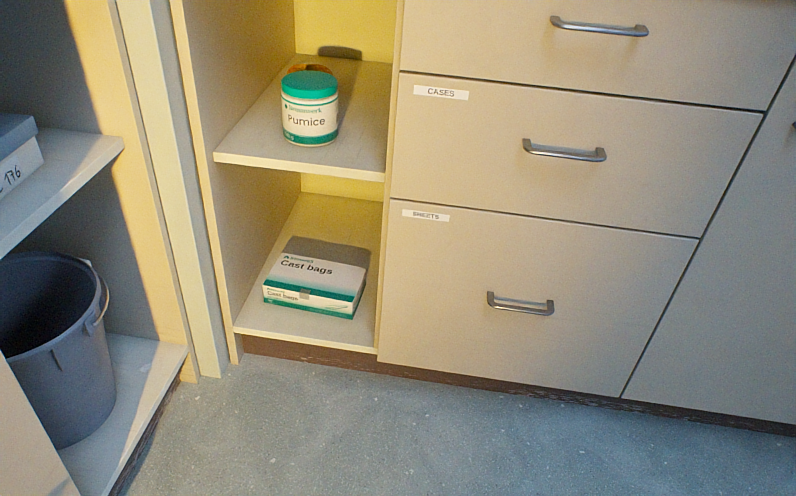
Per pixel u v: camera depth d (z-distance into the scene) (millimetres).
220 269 1052
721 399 1038
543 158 796
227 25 913
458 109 770
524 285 942
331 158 930
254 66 1063
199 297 1045
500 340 1030
